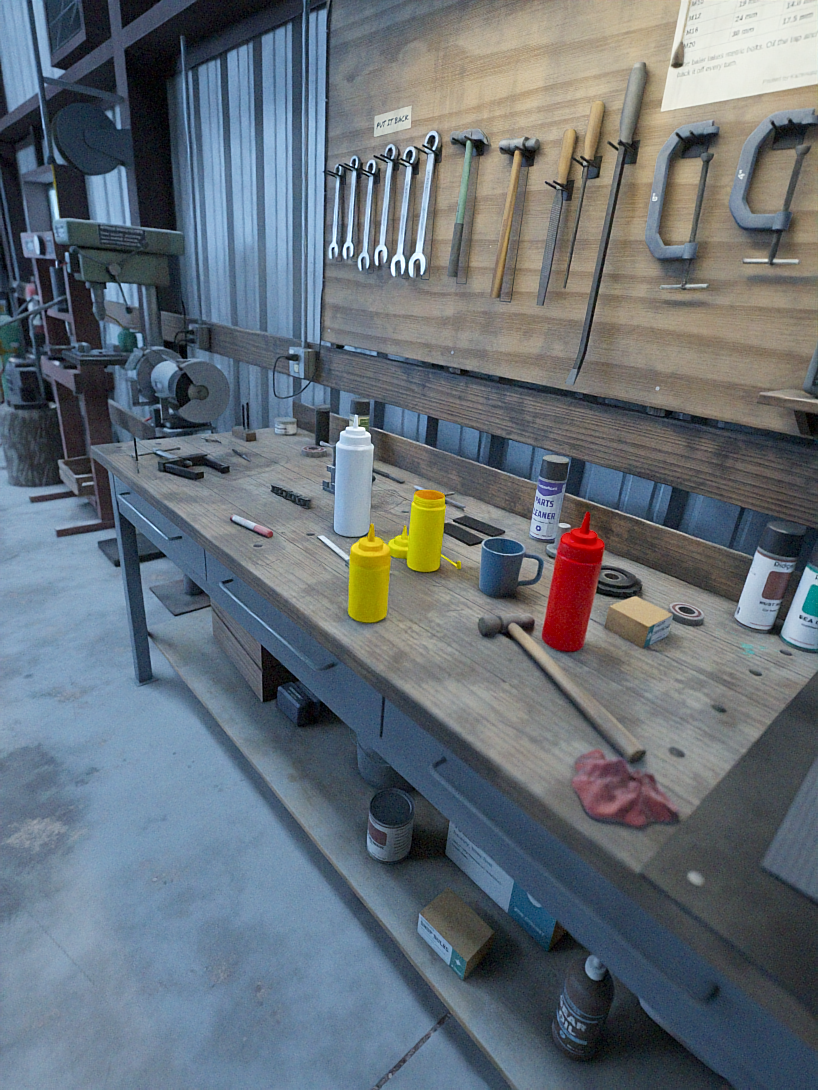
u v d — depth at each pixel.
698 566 1.231
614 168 1.212
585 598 0.929
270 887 1.499
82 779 1.767
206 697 1.854
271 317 2.733
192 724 2.018
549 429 1.485
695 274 1.139
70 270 2.566
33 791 1.714
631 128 1.148
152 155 3.145
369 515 1.352
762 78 0.996
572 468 1.698
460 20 1.409
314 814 1.477
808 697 0.897
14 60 4.897
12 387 4.413
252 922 1.414
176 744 1.927
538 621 1.057
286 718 1.793
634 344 1.258
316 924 1.421
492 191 1.442
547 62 1.271
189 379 2.272
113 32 2.901
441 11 1.444
